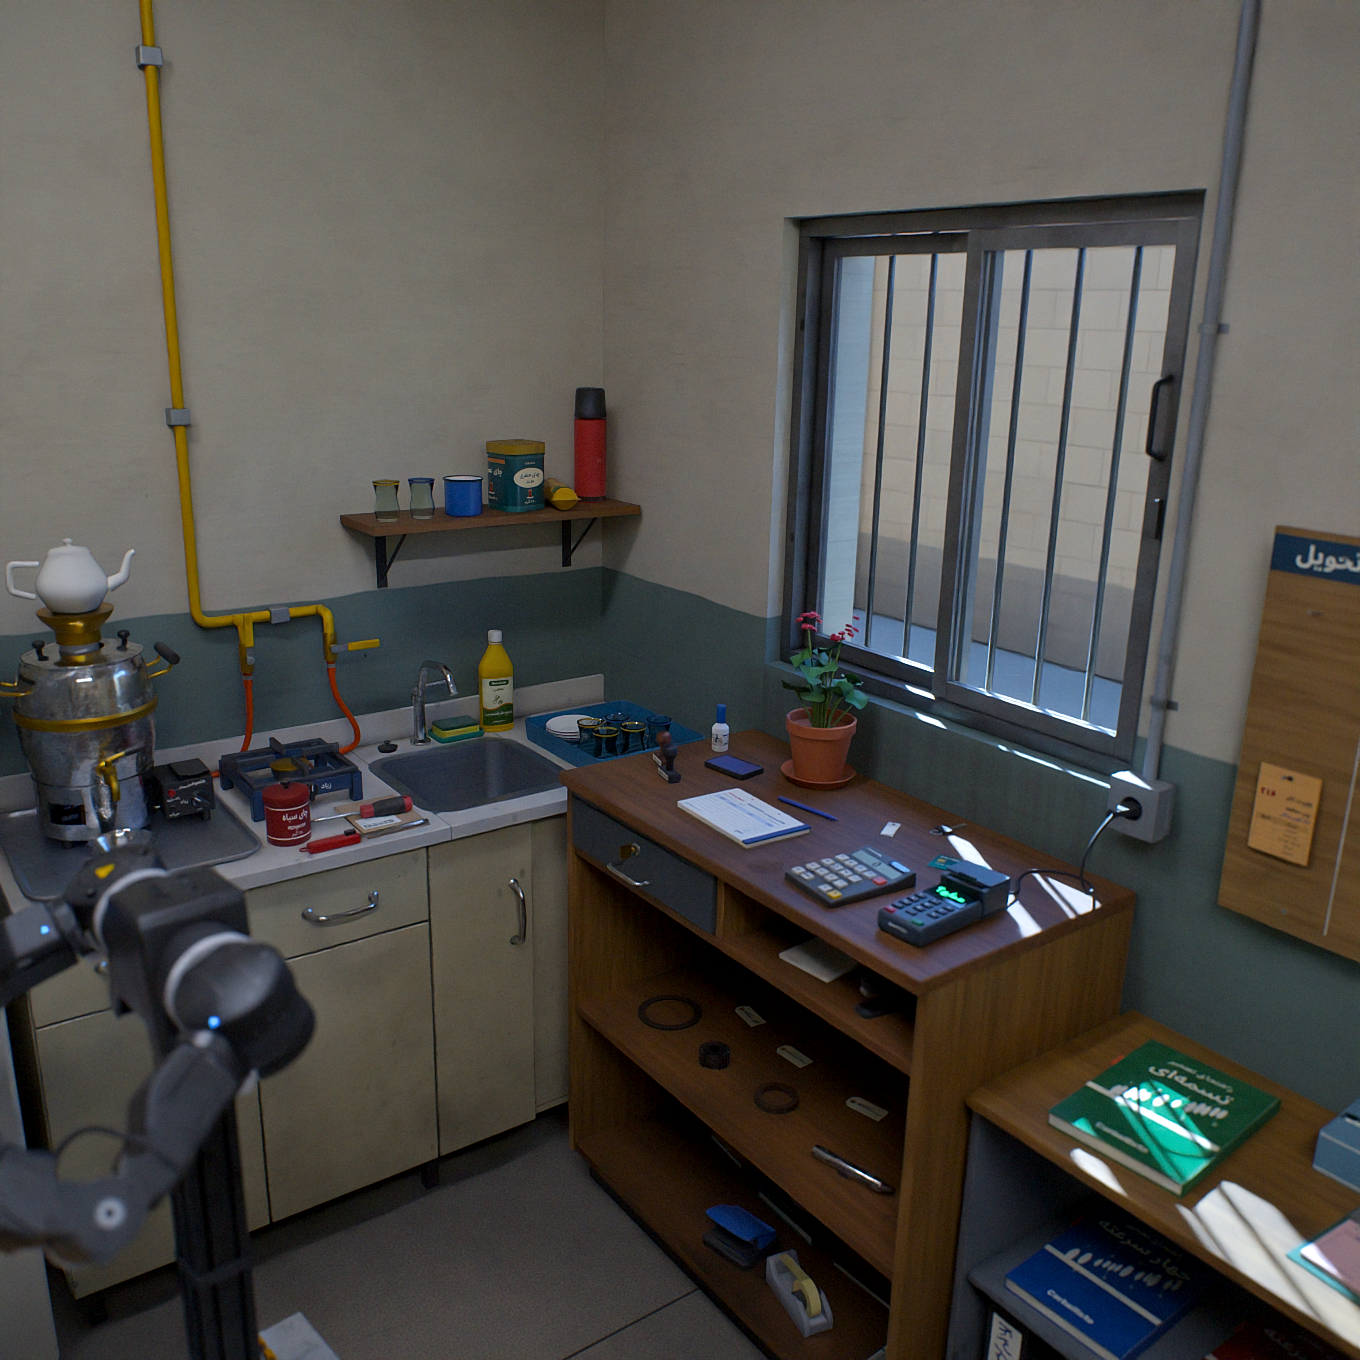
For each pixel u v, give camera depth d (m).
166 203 2.306
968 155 2.016
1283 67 1.589
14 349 2.241
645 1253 2.471
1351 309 1.566
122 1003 1.306
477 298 2.750
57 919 1.317
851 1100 2.251
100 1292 2.245
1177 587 1.806
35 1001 2.016
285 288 2.500
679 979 2.653
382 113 2.530
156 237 2.336
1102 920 1.912
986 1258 1.884
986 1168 1.821
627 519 2.990
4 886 2.096
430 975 2.464
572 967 2.527
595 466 2.893
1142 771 1.920
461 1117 2.594
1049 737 2.109
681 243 2.663
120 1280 2.221
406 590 2.816
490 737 2.891
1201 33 1.670
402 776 2.753
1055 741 2.098
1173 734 1.866
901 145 2.127
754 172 2.441
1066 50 1.841
